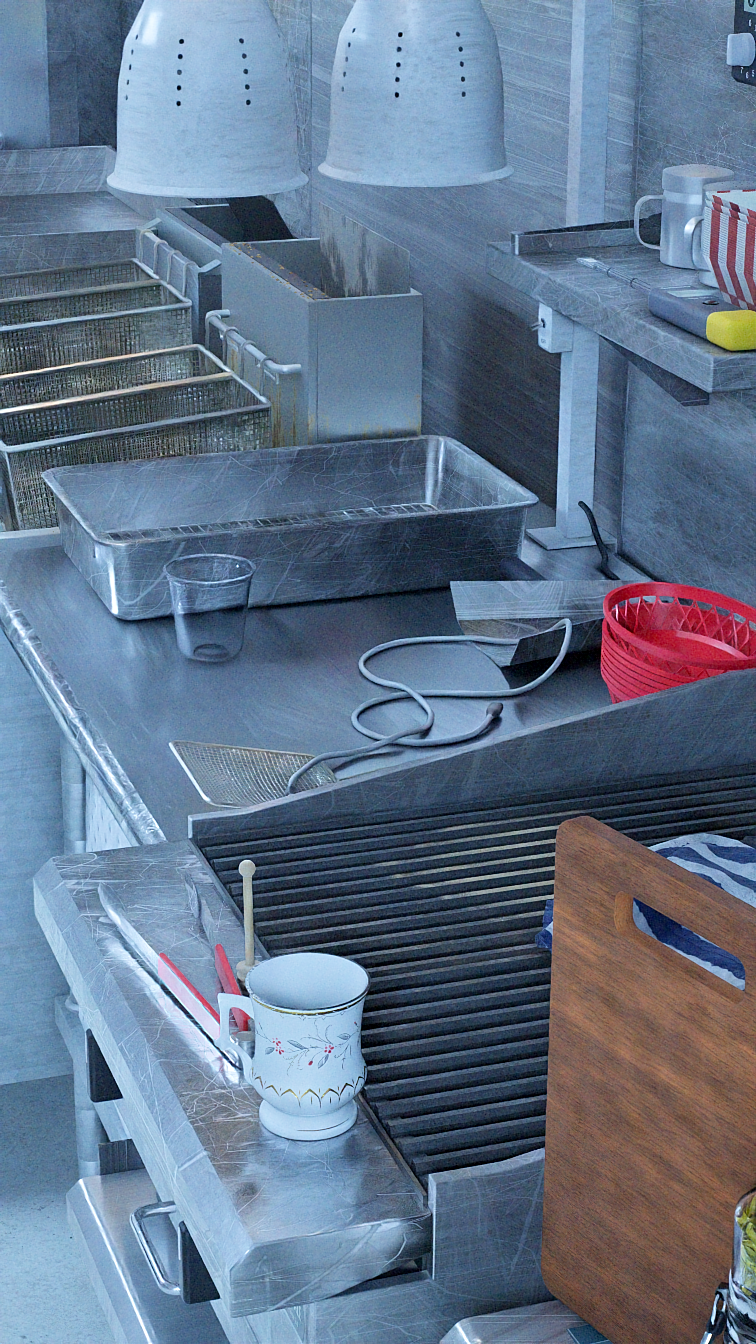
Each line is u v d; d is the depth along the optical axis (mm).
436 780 2190
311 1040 1654
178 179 2698
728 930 1373
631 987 1459
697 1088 1424
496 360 3405
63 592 2890
